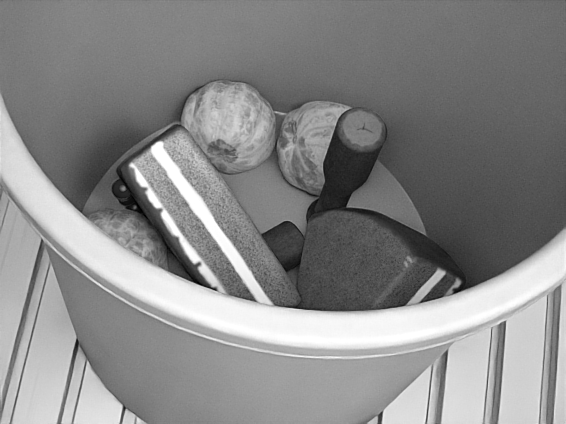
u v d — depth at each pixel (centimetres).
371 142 62.2
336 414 57.0
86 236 38.0
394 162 76.3
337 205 70.3
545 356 74.5
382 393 55.8
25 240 72.6
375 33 67.1
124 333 49.5
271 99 77.3
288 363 44.7
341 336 37.4
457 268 63.8
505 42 57.9
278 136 77.9
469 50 61.5
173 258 72.7
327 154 65.6
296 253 71.0
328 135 70.7
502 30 57.7
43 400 68.0
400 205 76.6
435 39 63.7
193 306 37.3
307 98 76.3
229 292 64.4
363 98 73.4
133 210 69.4
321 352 37.9
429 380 71.6
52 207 38.3
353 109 63.0
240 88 71.9
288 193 75.8
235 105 70.9
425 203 74.7
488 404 72.5
